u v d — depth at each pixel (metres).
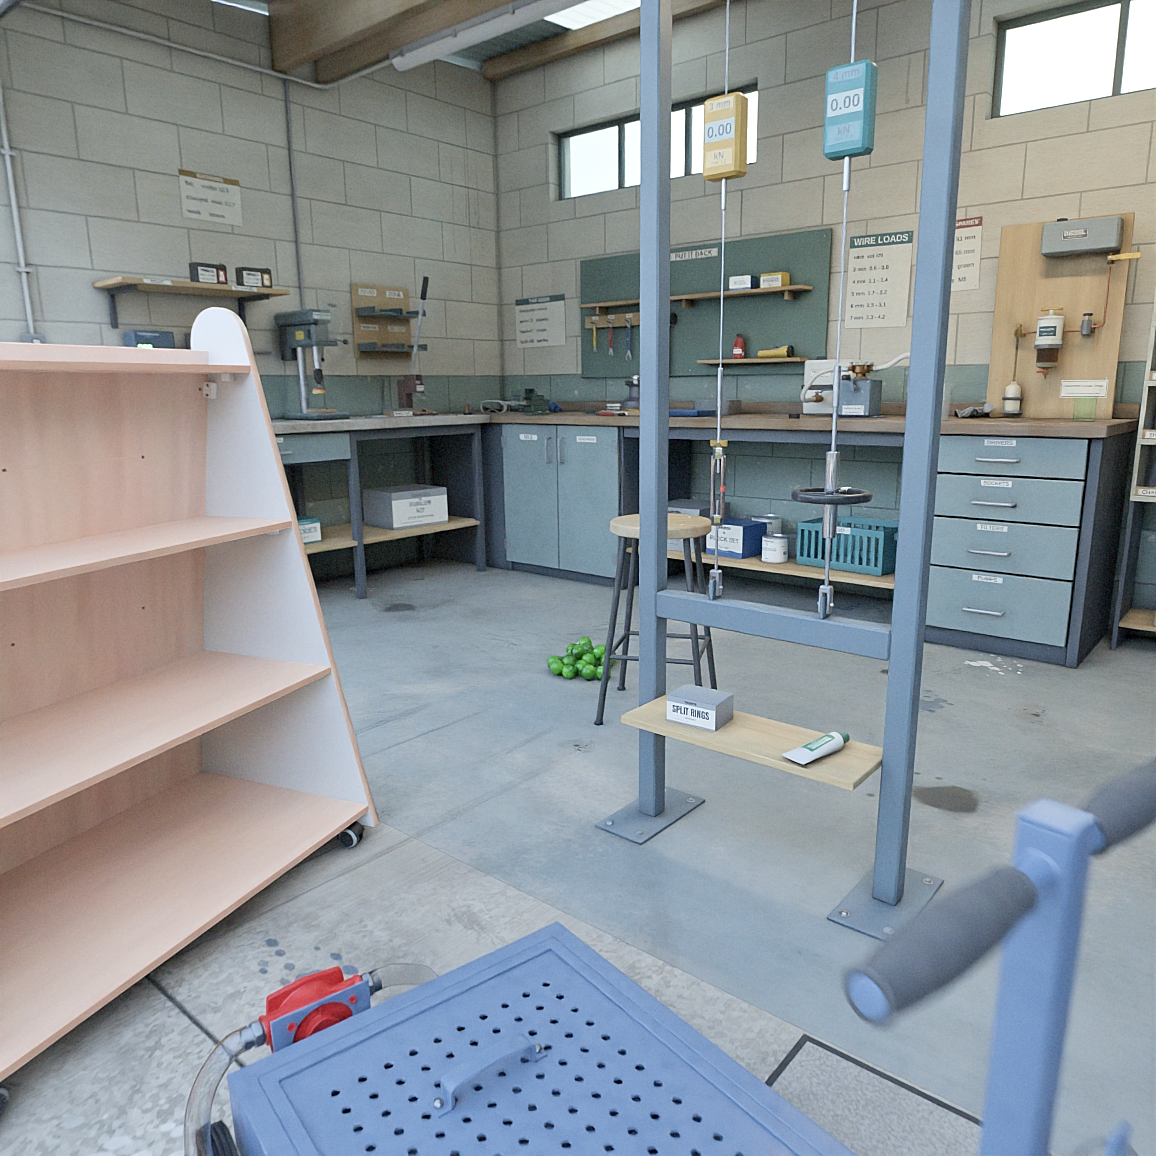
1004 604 3.318
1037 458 3.153
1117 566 3.633
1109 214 3.315
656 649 2.033
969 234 3.768
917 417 1.549
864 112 1.517
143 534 1.778
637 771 2.402
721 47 4.346
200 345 1.944
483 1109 1.055
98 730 1.631
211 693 1.827
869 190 4.010
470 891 1.836
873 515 4.277
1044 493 3.159
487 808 2.199
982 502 3.265
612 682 3.129
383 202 4.846
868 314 4.113
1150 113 3.285
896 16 3.799
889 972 0.375
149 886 1.711
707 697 1.890
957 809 2.161
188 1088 1.318
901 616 1.633
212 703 1.768
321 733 2.051
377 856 1.978
